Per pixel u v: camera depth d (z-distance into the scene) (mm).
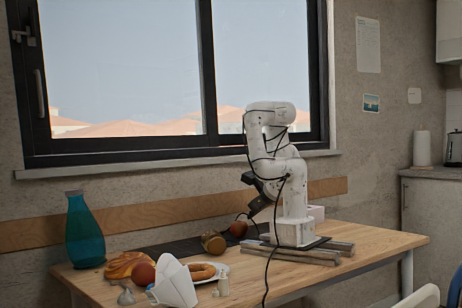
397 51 2654
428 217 2587
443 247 2539
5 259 1346
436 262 2584
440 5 2707
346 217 2447
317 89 2319
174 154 1751
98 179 1516
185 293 1028
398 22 2638
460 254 2467
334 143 2345
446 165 2771
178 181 1725
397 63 2664
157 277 995
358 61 2411
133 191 1604
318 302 2343
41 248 1411
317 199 2275
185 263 1328
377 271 2690
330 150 2271
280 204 2089
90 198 1503
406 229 2709
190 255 1478
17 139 1343
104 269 1353
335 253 1328
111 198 1551
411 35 2743
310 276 1245
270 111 1421
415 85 2817
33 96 1404
